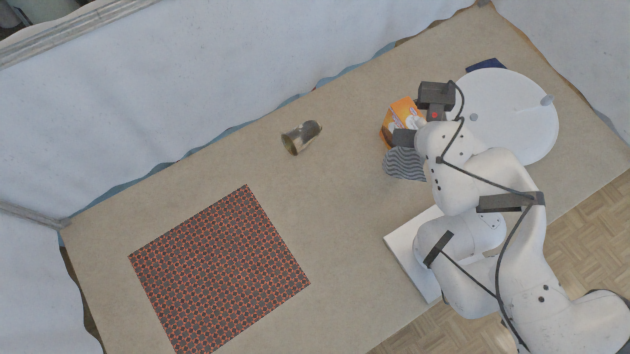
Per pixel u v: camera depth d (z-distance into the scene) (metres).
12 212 0.892
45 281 0.900
